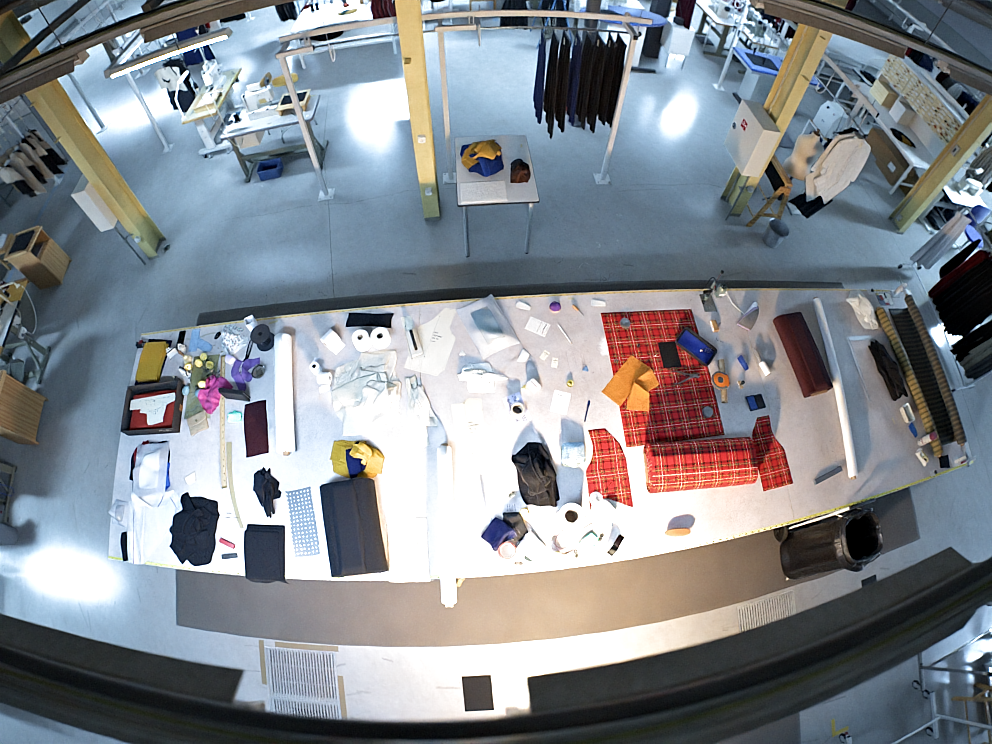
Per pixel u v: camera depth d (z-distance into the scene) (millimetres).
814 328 3377
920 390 3035
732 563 3445
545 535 2735
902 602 759
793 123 6128
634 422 3037
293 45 6925
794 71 3317
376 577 2607
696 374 3165
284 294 4505
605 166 5007
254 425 2983
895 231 5214
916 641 649
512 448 2963
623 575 3438
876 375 3202
